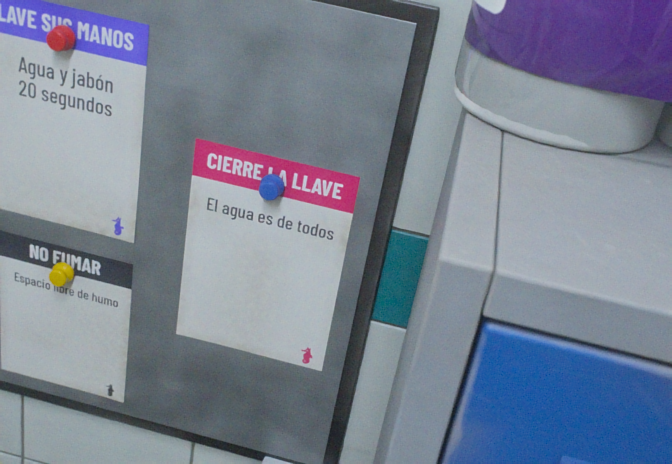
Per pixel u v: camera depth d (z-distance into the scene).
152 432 0.921
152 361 0.864
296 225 0.763
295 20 0.683
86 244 0.817
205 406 0.876
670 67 0.386
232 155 0.745
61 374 0.895
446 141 0.713
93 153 0.771
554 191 0.361
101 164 0.775
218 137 0.741
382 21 0.670
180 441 0.918
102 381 0.888
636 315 0.285
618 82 0.390
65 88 0.748
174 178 0.767
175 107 0.736
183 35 0.707
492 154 0.388
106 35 0.719
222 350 0.841
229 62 0.709
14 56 0.744
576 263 0.303
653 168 0.409
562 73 0.392
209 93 0.725
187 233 0.788
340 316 0.797
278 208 0.759
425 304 0.301
